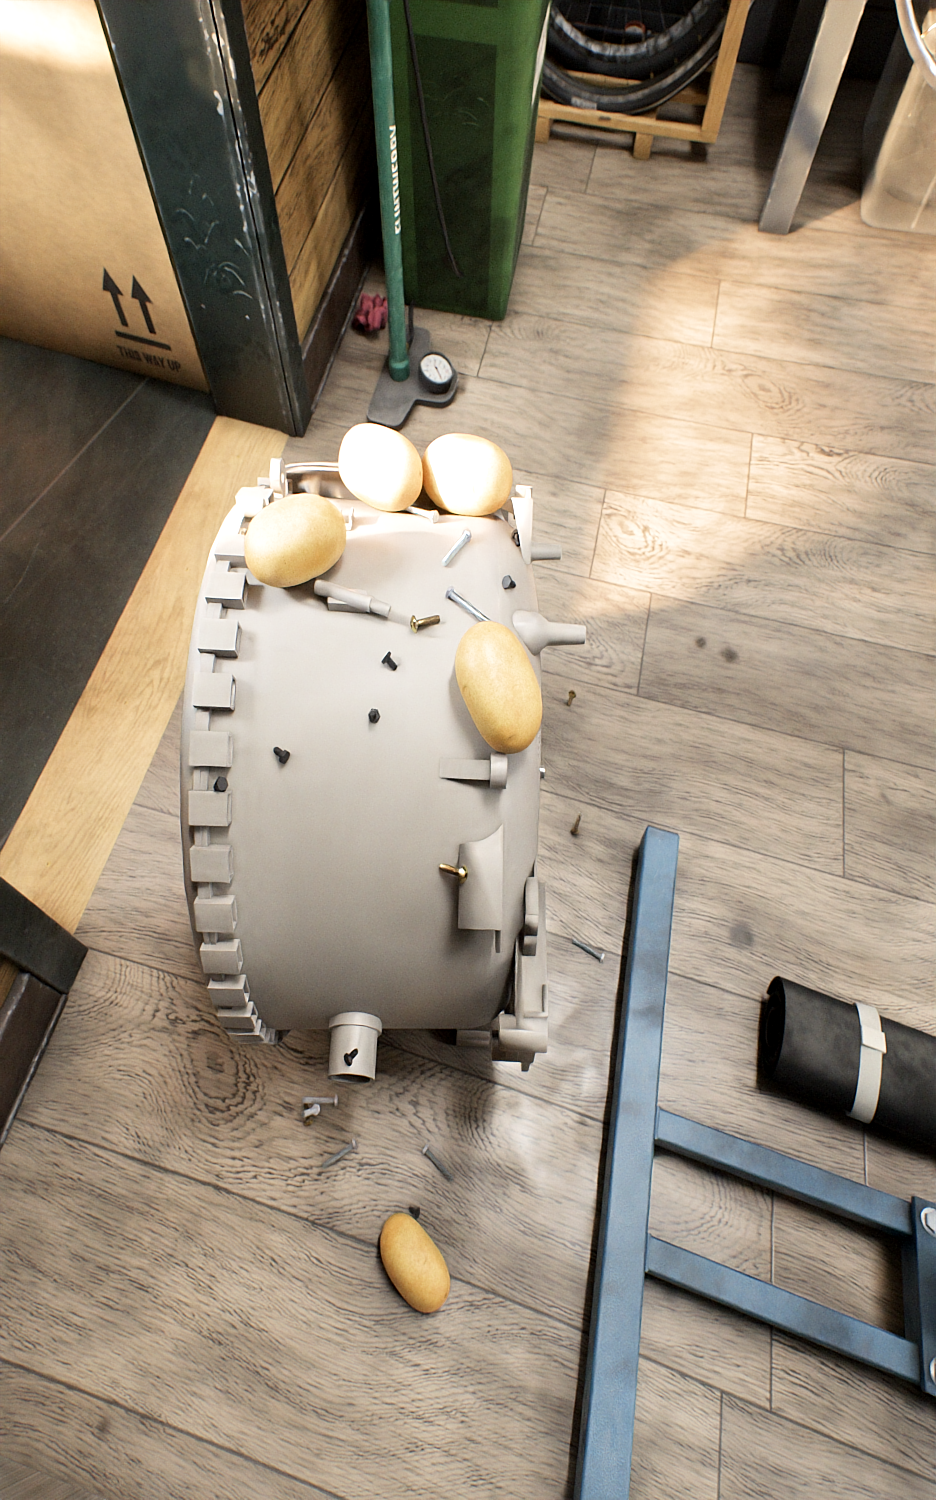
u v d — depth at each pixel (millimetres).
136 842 1149
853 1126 989
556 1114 990
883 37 1932
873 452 1477
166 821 1163
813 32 1885
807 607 1328
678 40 1852
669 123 1820
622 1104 934
